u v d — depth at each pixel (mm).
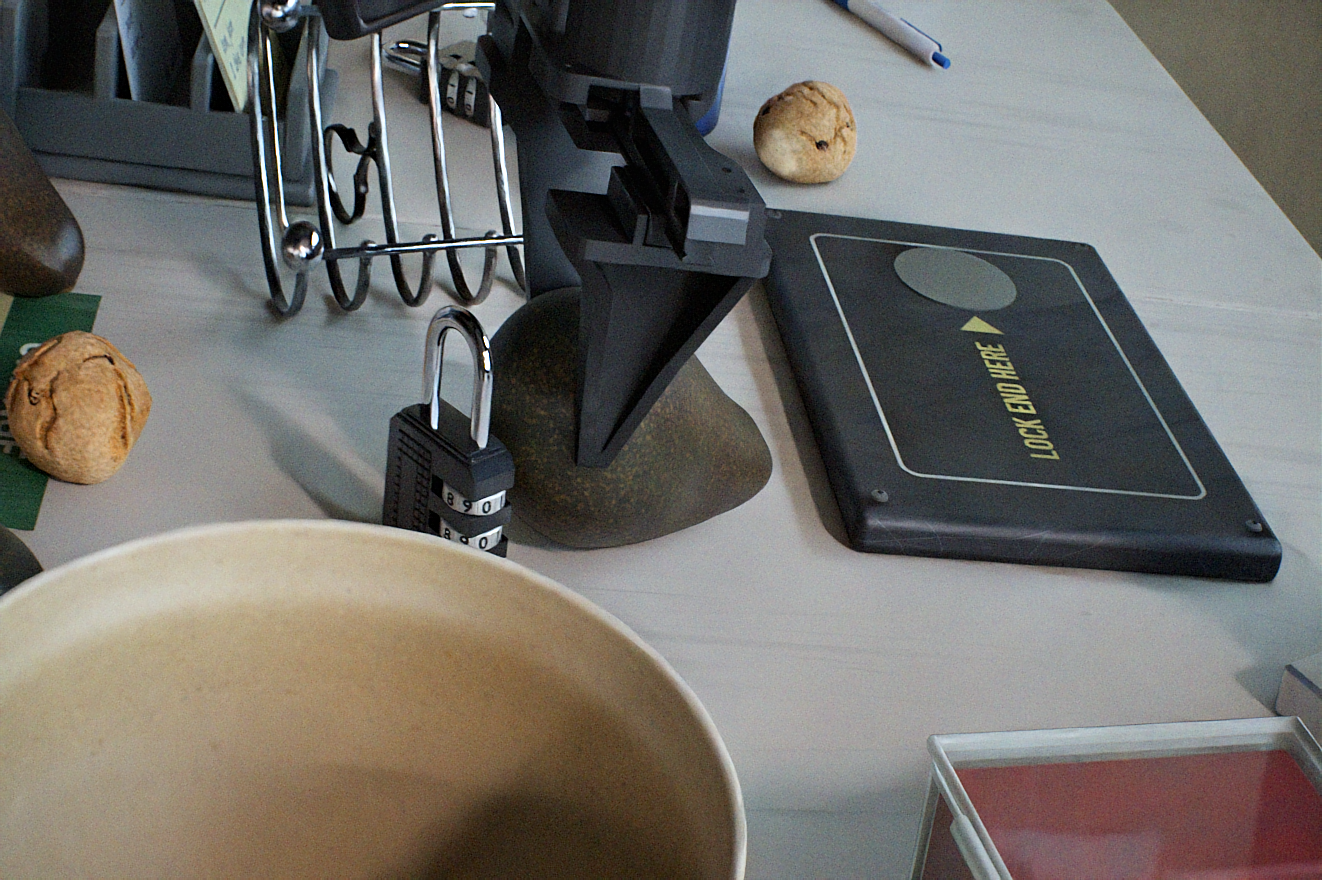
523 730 467
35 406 666
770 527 722
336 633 471
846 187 982
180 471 695
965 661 673
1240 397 863
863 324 828
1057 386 809
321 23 925
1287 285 971
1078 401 802
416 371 775
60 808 446
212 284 807
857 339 816
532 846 469
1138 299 929
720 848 406
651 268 618
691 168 577
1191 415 807
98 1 961
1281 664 699
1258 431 840
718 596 683
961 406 783
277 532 462
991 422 776
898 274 870
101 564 443
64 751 445
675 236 575
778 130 962
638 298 622
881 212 964
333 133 868
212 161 867
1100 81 1169
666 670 437
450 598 467
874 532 711
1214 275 966
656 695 439
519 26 641
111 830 458
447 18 1089
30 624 430
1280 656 703
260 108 813
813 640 670
